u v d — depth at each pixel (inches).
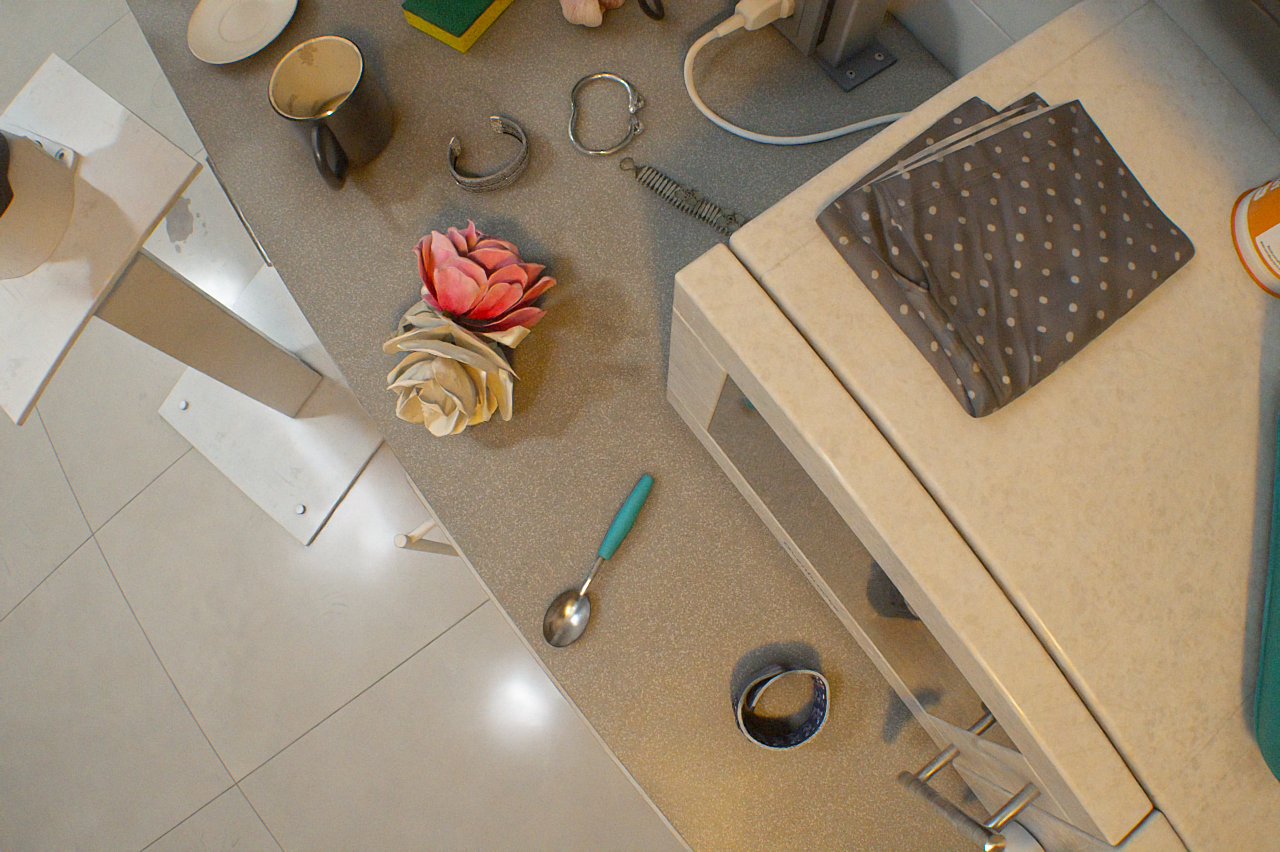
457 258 21.99
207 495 60.54
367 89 24.23
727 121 27.18
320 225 26.63
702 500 24.78
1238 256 14.99
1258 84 16.92
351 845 55.38
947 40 27.02
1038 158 15.01
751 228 15.08
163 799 55.79
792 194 15.24
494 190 26.68
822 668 23.79
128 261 29.85
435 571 59.38
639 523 24.67
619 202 26.62
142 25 28.71
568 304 25.97
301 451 60.63
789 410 14.52
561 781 56.42
